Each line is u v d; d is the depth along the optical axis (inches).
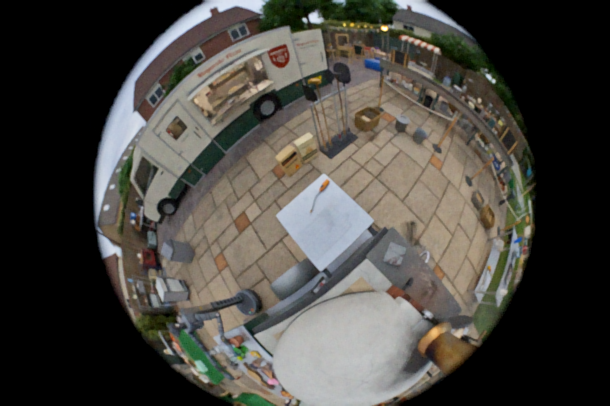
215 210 98.55
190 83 49.04
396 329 14.50
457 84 102.78
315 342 16.56
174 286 58.05
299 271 50.06
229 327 58.41
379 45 202.75
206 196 107.33
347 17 269.83
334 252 39.82
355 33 174.54
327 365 11.33
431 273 27.94
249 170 106.61
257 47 62.03
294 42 76.48
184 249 77.22
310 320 23.15
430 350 6.21
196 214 101.99
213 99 122.15
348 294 31.23
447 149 82.73
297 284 46.97
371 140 97.36
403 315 17.21
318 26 255.15
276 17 118.51
